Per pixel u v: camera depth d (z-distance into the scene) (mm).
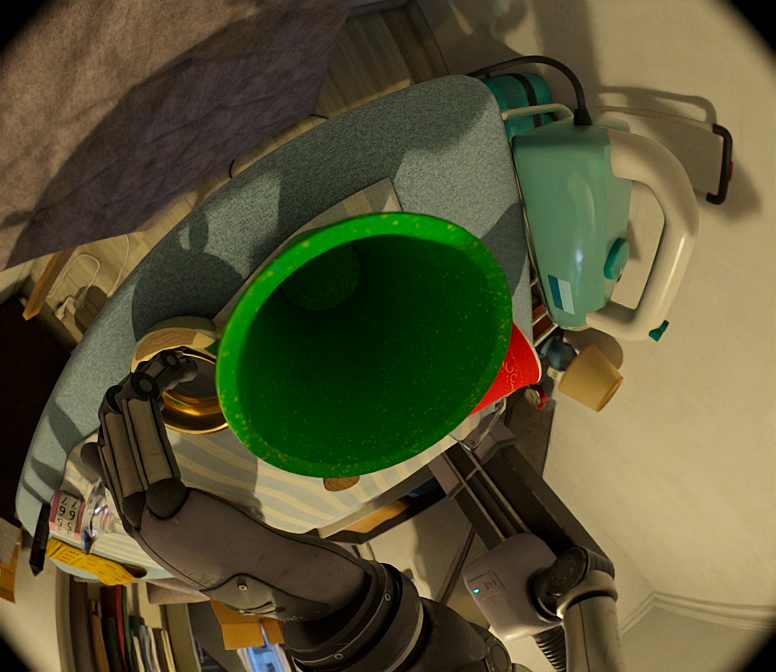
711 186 252
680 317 512
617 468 1185
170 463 62
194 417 153
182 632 1021
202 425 151
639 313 182
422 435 97
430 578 2072
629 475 1083
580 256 193
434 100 119
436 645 65
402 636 61
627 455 1048
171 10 70
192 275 122
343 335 141
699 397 518
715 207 268
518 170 175
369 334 136
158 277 113
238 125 447
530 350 170
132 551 226
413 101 116
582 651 134
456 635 71
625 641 741
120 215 392
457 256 66
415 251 86
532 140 142
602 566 260
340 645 55
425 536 2399
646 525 1019
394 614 70
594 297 222
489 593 365
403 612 70
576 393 887
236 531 62
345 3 189
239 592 55
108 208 338
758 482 256
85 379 112
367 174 133
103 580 226
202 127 357
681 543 687
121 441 63
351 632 60
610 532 1579
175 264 115
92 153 172
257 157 712
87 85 76
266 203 121
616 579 1303
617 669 79
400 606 71
